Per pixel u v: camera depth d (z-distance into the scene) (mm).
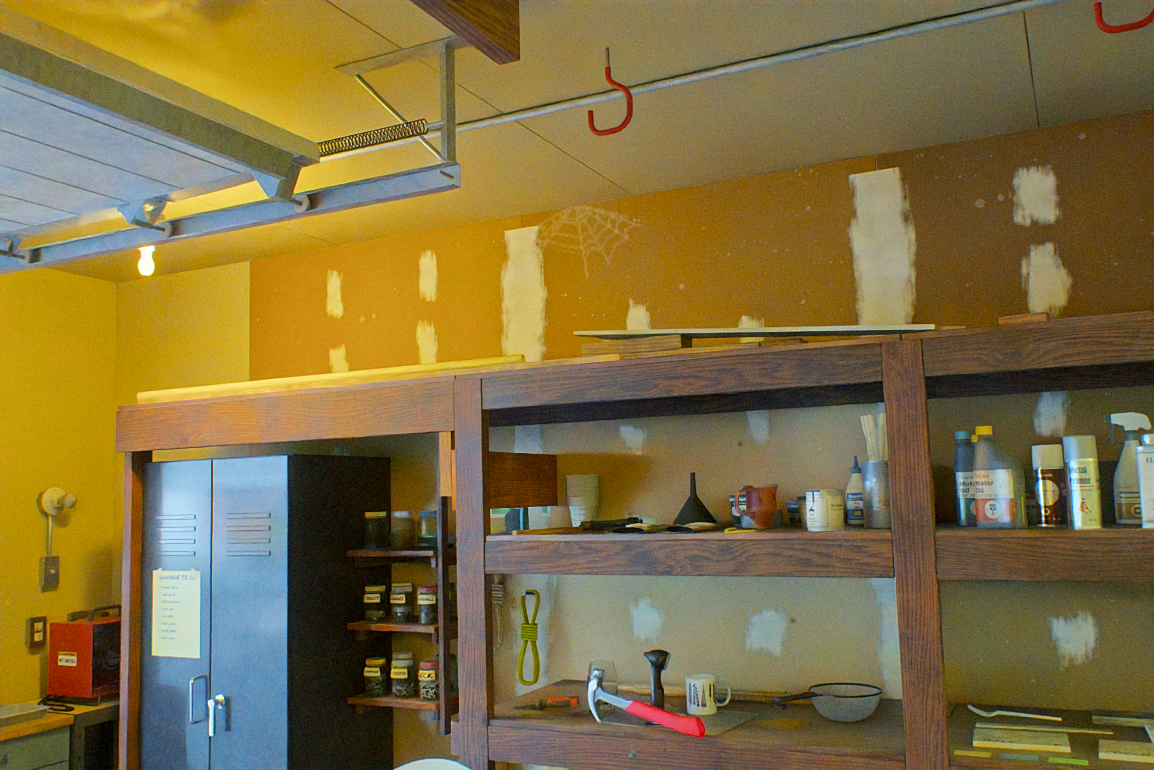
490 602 2797
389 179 2280
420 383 2935
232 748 3229
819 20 2148
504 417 3465
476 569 2791
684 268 3261
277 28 2115
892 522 2314
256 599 3235
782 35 2214
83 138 2066
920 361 2315
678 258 3273
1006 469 2269
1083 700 2664
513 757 2696
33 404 4047
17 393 3989
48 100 1882
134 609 3446
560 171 3095
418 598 3324
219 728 3260
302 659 3217
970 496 2497
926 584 2271
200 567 3353
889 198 2990
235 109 2073
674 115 2664
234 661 3255
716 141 2870
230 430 3238
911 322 2935
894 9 2108
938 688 2242
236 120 2071
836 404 2980
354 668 3438
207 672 3302
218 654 3287
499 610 3368
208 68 2299
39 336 4091
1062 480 2358
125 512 3472
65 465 4154
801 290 3086
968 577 2235
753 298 3151
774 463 3080
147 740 3396
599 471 3336
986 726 2500
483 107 2573
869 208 3013
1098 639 2660
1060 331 2193
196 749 3296
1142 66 2434
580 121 2688
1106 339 2153
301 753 3183
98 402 4316
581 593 3330
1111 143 2741
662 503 3230
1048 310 2776
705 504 3166
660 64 2346
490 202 3398
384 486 3657
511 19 1524
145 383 4318
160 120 1920
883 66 2392
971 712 2665
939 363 2298
